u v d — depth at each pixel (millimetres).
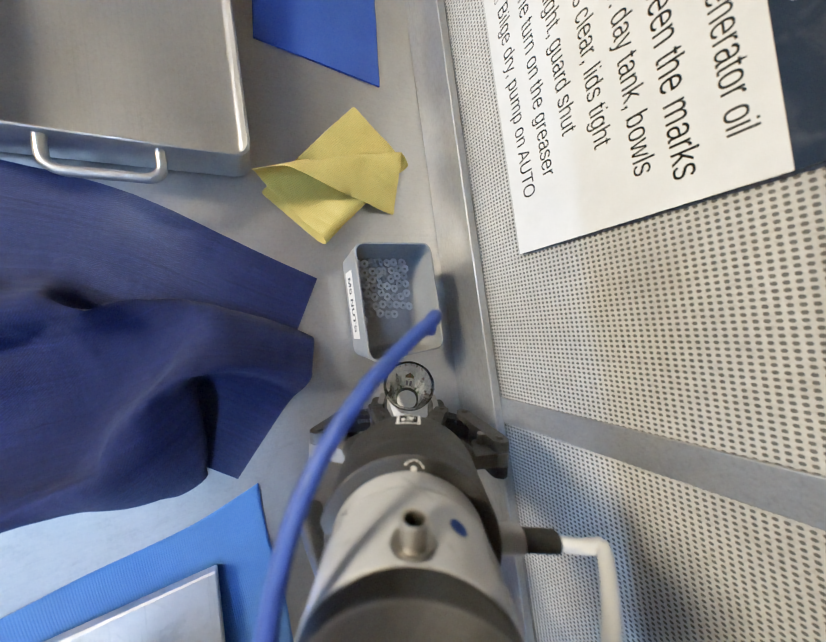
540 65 266
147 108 264
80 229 236
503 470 179
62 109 236
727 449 189
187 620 241
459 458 122
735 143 169
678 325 204
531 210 290
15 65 225
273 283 305
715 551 200
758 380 174
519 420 338
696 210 190
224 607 263
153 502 246
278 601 60
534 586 348
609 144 224
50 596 212
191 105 281
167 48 275
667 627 230
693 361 199
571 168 252
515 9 281
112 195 248
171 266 263
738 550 190
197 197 279
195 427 243
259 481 285
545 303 293
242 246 293
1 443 206
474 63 340
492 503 375
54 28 238
